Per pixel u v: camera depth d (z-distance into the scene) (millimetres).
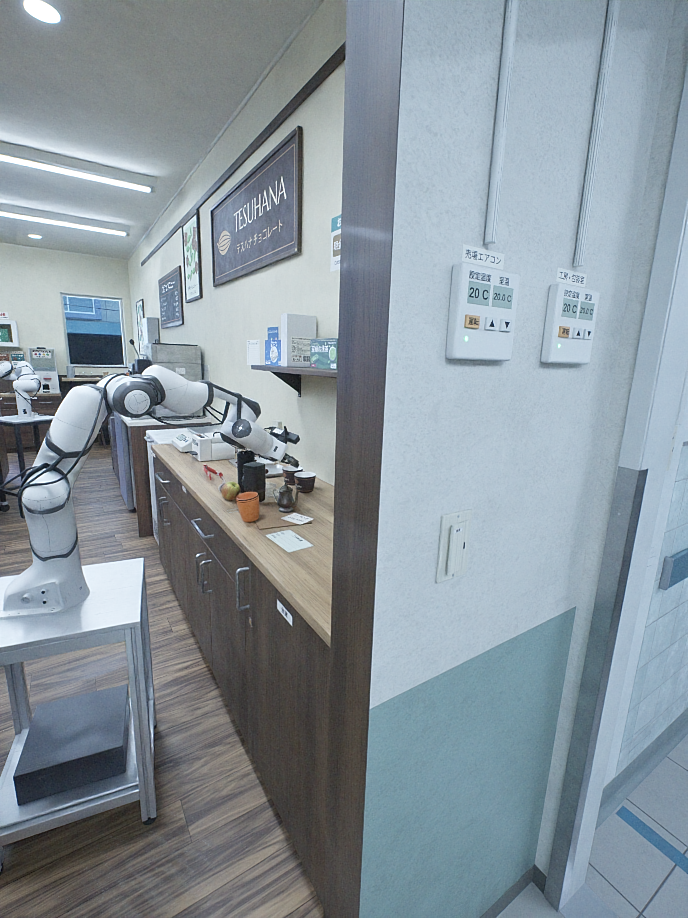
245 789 1433
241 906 1128
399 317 576
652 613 1296
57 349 6267
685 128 761
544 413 797
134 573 1420
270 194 2163
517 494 802
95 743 1298
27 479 1140
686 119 759
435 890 929
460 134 570
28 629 1119
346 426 675
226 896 1148
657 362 830
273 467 2174
